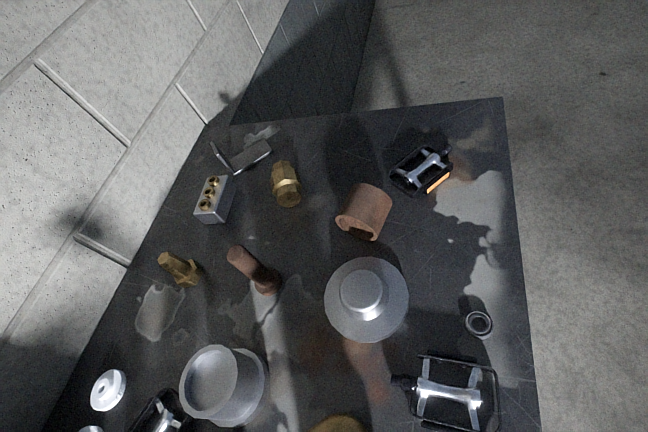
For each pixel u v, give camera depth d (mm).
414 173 544
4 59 479
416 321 435
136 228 676
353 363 430
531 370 370
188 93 810
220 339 507
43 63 526
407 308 439
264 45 1135
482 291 431
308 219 583
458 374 389
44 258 524
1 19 476
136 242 675
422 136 608
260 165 701
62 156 549
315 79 1552
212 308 542
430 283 457
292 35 1334
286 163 617
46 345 527
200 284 576
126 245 655
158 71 728
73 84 566
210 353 427
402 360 415
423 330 427
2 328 476
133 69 672
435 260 473
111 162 627
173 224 682
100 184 608
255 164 708
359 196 490
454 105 627
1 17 476
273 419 423
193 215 679
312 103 1517
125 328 573
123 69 651
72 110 564
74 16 570
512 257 443
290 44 1318
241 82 1012
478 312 412
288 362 457
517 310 407
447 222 499
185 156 799
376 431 383
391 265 476
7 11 482
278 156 699
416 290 457
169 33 757
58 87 544
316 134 701
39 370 518
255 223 615
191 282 569
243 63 1022
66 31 557
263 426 422
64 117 552
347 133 674
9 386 483
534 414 349
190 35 817
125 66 655
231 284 557
